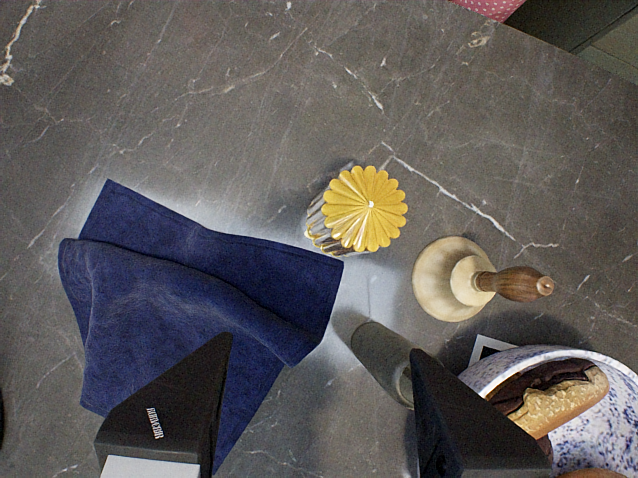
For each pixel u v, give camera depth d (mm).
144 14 432
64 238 409
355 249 334
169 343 412
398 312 449
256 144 439
